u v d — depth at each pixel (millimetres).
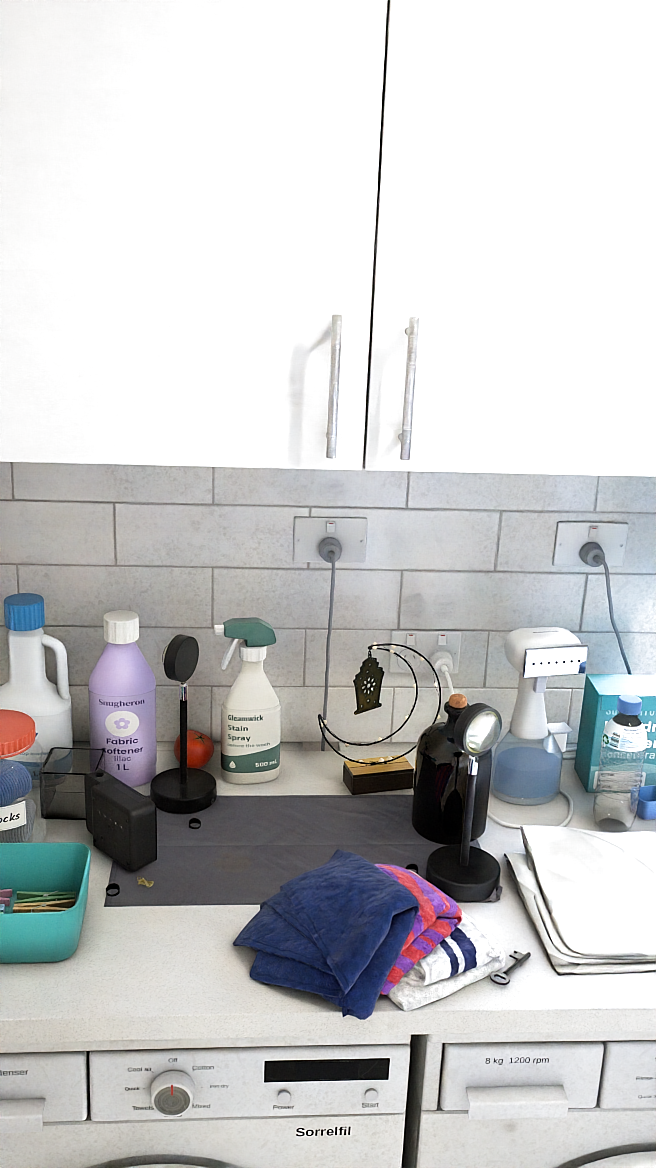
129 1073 1327
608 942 1390
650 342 1373
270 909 1388
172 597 1786
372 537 1778
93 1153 1366
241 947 1377
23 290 1299
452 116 1271
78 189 1268
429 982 1291
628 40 1260
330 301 1328
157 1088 1313
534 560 1811
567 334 1362
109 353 1330
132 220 1283
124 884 1488
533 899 1470
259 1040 1328
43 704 1677
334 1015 1277
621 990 1333
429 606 1824
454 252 1321
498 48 1252
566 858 1512
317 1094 1358
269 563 1779
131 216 1281
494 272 1332
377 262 1318
